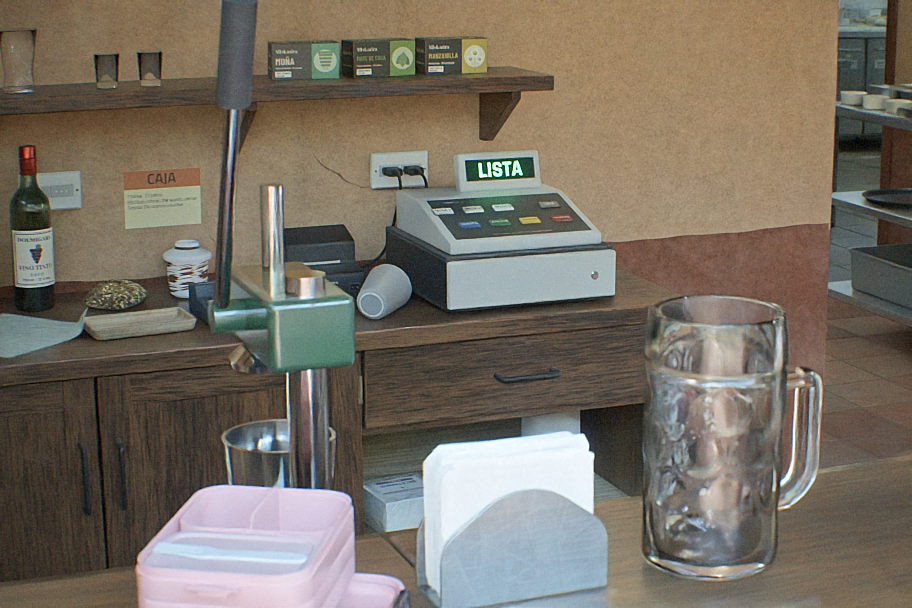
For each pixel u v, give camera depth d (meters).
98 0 3.080
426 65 3.242
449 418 3.019
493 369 3.033
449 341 2.969
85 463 2.716
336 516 1.223
